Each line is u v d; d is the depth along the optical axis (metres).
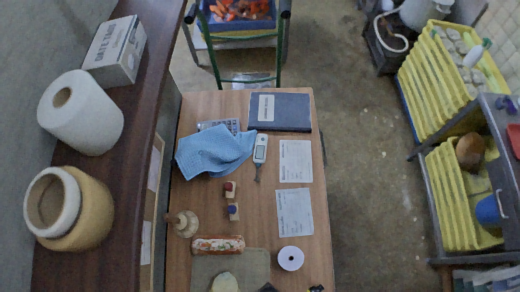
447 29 1.308
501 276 0.888
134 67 0.339
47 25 0.265
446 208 1.210
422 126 1.489
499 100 0.846
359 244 1.387
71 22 0.317
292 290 0.609
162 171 0.727
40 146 0.271
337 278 1.307
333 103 1.809
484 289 0.930
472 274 1.086
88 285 0.222
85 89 0.234
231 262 0.638
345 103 1.809
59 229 0.189
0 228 0.190
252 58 2.001
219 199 0.718
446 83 1.218
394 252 1.356
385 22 1.723
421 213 1.452
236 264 0.635
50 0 0.261
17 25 0.211
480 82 1.120
